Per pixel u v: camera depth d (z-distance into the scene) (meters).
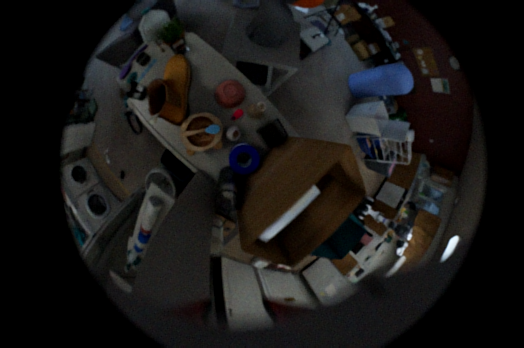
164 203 0.372
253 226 0.241
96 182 0.539
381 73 0.983
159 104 0.253
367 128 1.467
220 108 0.415
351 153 0.241
